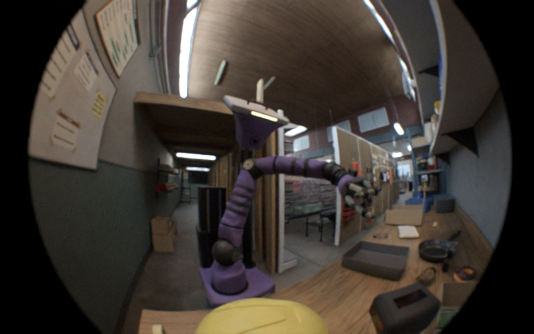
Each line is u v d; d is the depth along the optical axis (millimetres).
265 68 4065
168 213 3284
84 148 347
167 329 103
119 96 660
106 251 426
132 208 1078
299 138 10525
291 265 1577
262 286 445
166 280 949
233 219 492
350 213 2212
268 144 1782
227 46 3037
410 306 50
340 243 2186
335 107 6334
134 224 1064
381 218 3152
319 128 8887
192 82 4392
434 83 415
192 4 1300
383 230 695
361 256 468
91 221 360
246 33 2673
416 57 331
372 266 326
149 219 1634
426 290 56
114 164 745
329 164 492
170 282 942
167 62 1576
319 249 2077
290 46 3116
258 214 1867
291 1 1762
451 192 587
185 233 2540
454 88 107
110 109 581
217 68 3894
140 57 762
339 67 3718
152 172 1940
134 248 916
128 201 997
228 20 2208
